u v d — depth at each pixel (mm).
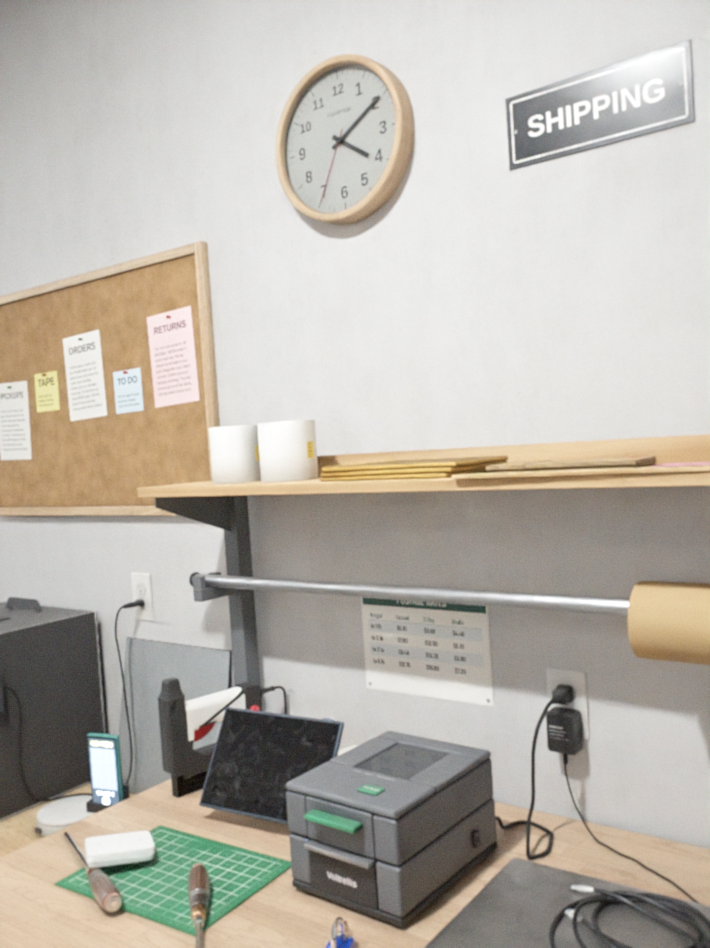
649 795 1366
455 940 1025
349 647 1709
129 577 2106
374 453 1567
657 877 1225
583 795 1433
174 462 1960
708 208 1256
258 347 1802
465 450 1454
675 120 1272
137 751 2045
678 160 1276
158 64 1926
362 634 1688
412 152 1548
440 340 1539
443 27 1494
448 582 1562
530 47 1402
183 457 1941
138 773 2033
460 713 1565
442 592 1403
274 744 1490
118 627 2145
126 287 2020
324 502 1723
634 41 1303
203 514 1740
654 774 1359
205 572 1943
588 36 1344
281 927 1160
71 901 1264
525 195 1424
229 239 1831
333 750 1431
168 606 2027
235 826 1481
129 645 2108
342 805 1184
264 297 1783
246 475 1580
